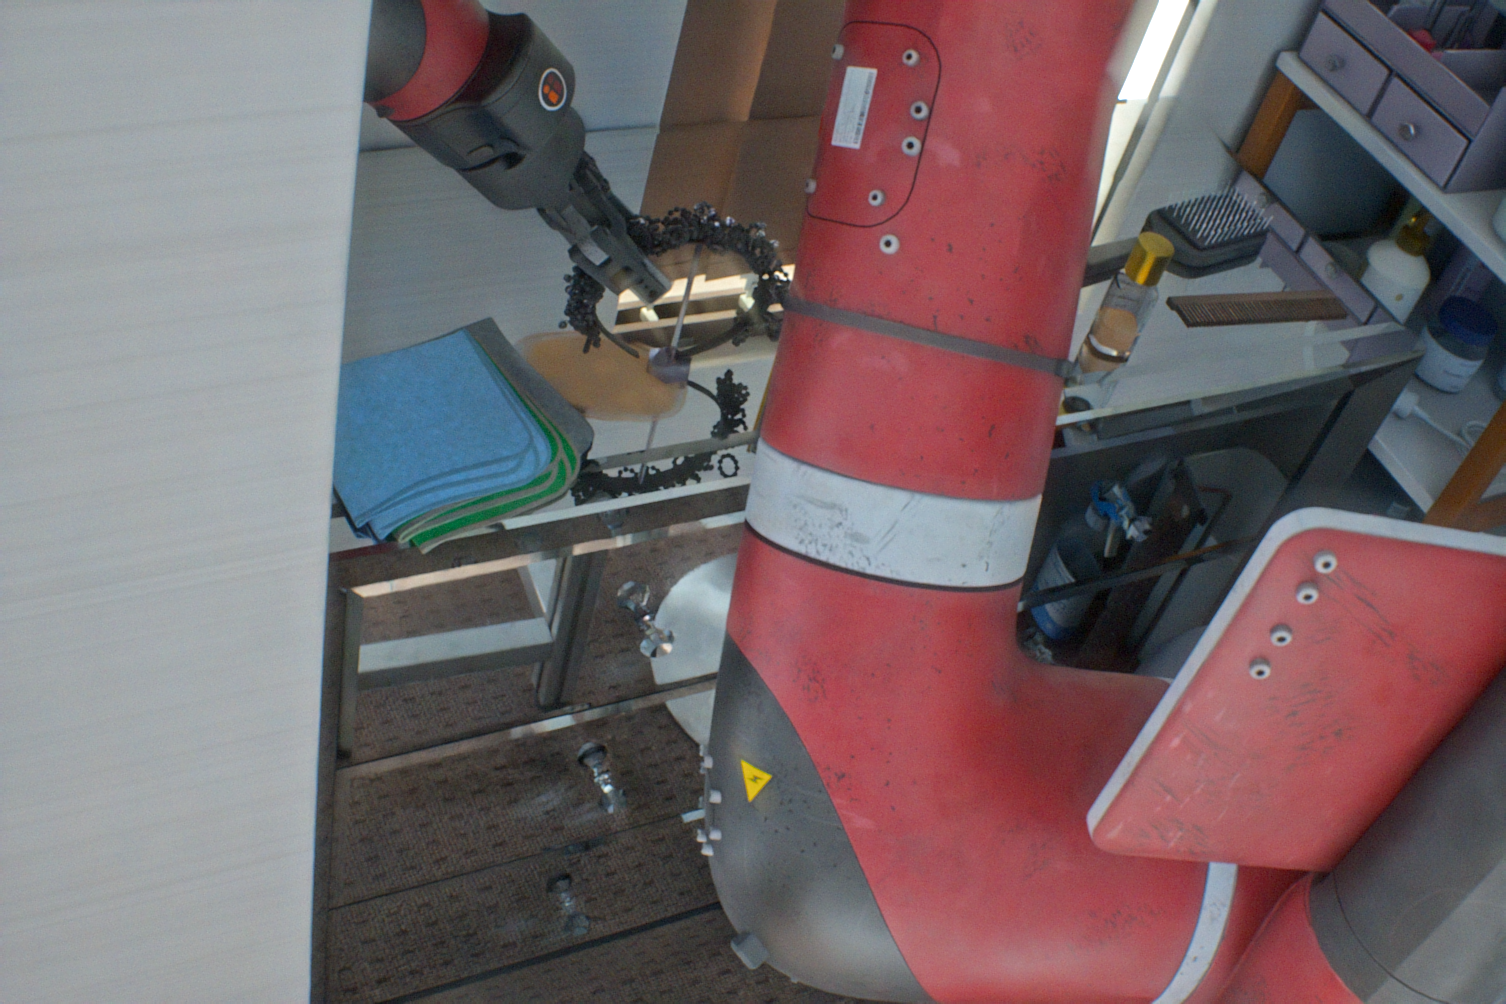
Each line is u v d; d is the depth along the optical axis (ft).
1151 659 4.305
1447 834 1.597
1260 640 1.526
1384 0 5.423
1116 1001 2.010
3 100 1.433
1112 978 1.962
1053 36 1.736
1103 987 1.975
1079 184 1.795
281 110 1.587
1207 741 1.631
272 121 1.591
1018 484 1.860
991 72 1.740
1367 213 6.310
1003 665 1.937
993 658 1.914
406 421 3.338
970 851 1.881
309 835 2.532
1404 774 1.680
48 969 2.473
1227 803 1.705
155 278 1.658
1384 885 1.687
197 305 1.709
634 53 4.320
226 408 1.831
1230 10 5.265
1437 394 5.673
